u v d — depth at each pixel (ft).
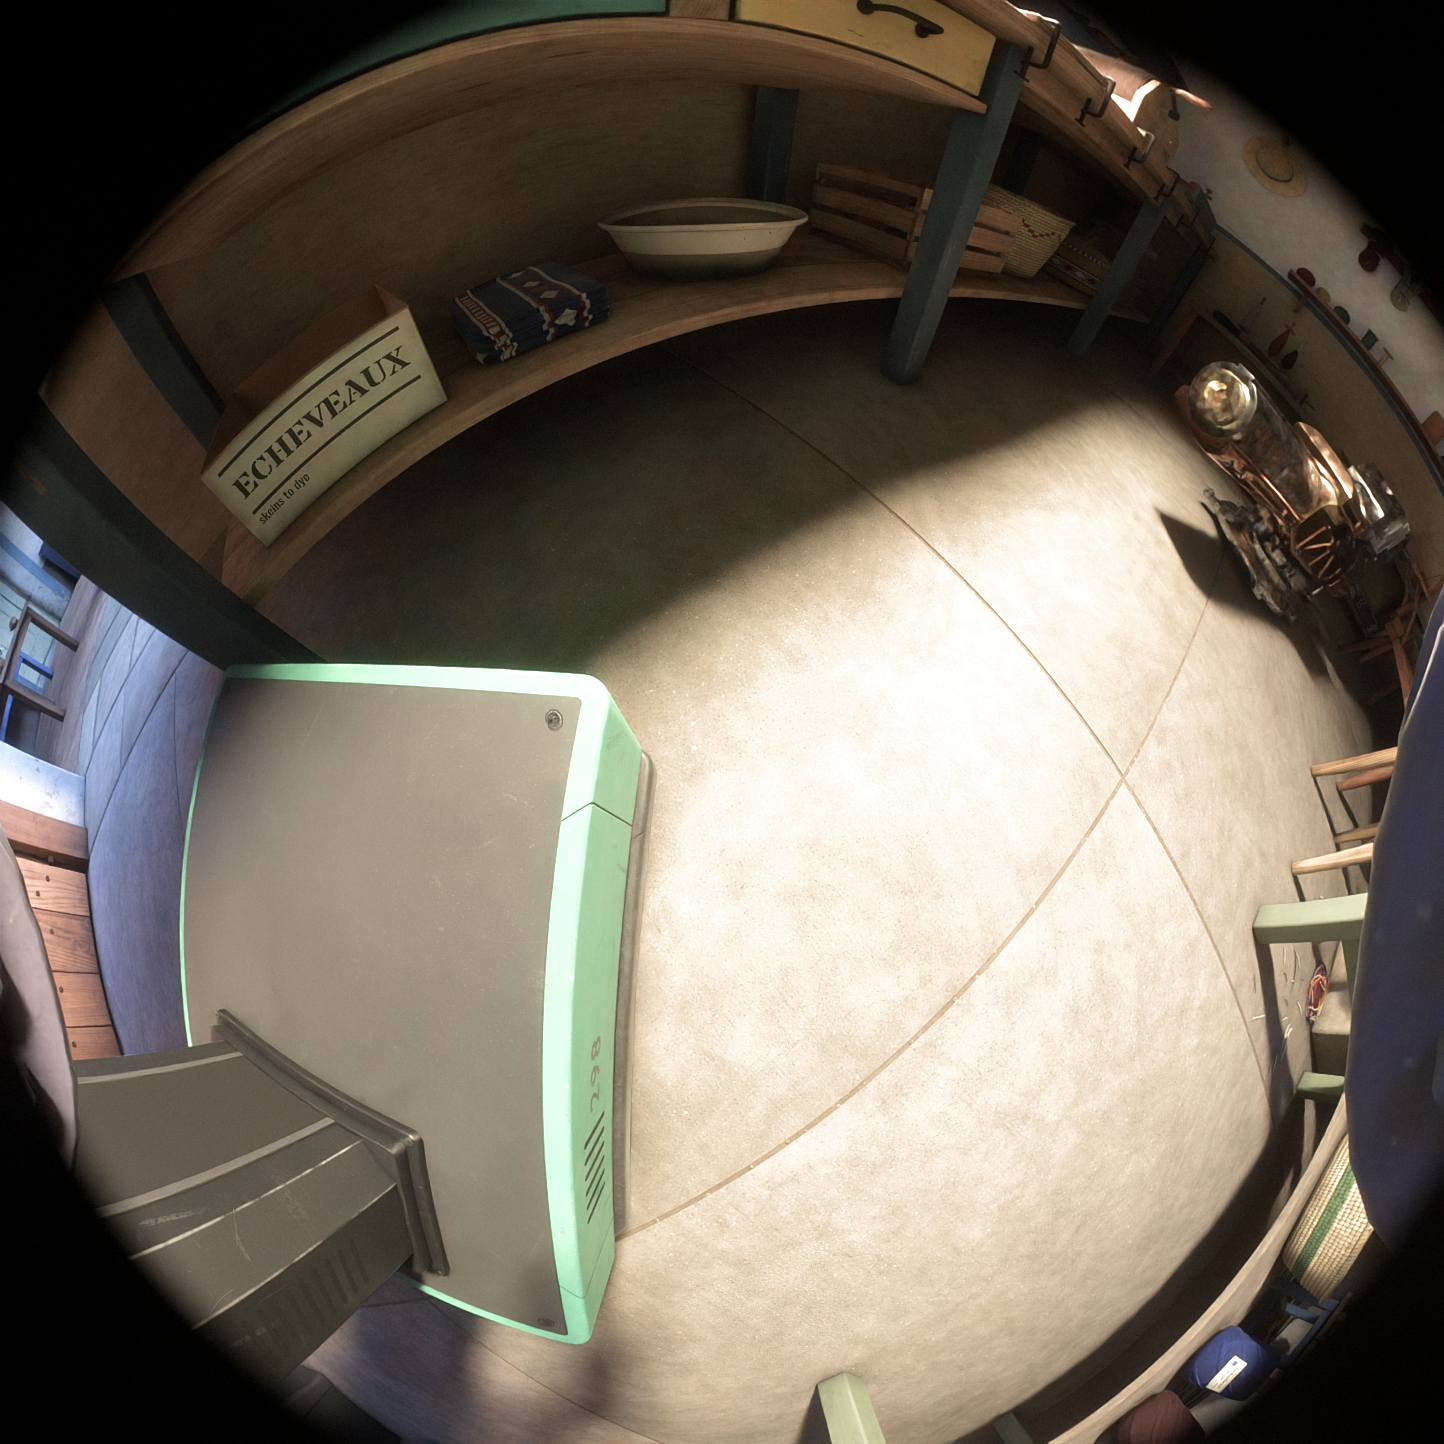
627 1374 0.691
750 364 2.223
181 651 1.417
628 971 1.016
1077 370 2.916
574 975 0.613
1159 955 1.442
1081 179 1.717
